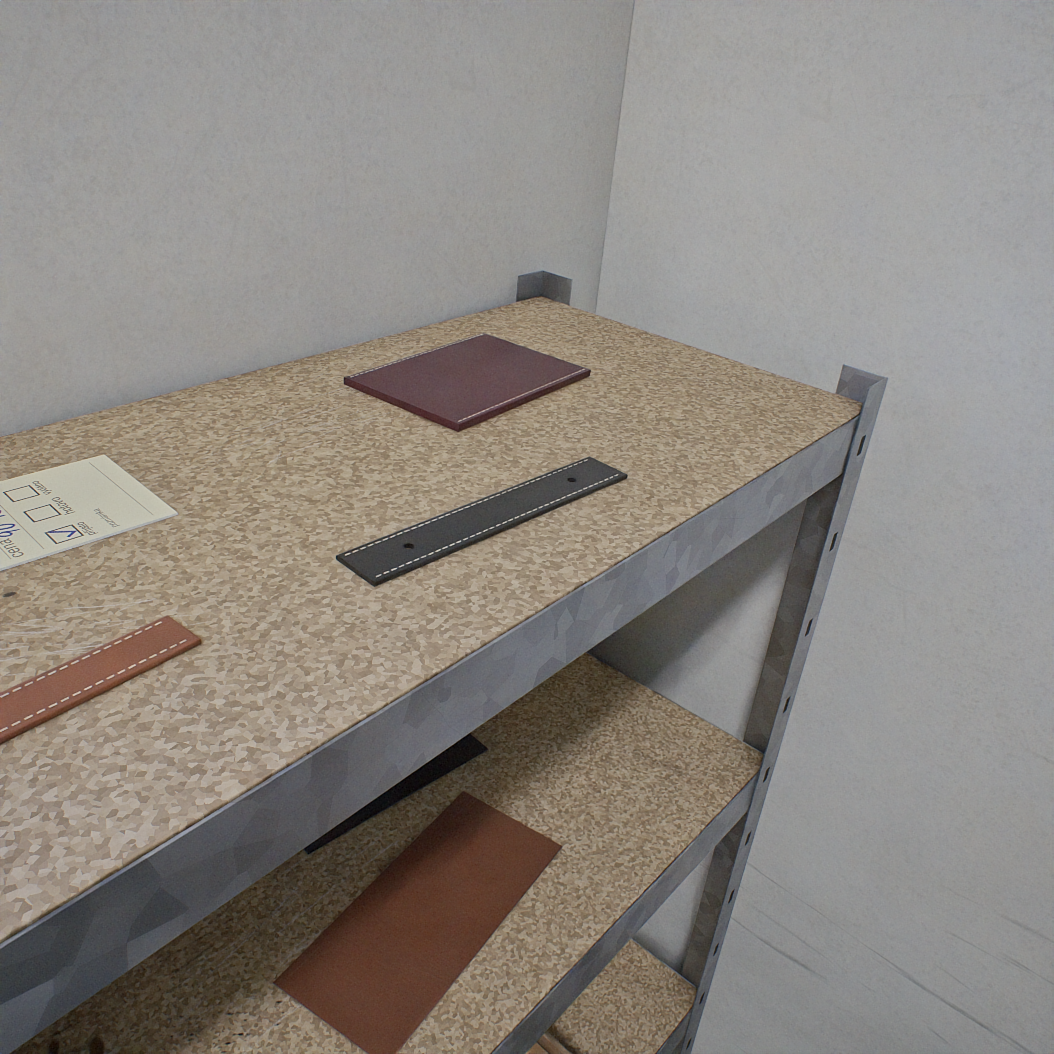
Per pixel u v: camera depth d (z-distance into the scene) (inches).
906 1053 36.97
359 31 22.76
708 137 29.72
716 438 22.54
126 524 16.93
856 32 25.95
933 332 27.27
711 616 36.02
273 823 12.49
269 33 21.04
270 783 12.12
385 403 22.65
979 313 26.30
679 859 27.72
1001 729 29.96
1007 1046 33.81
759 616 34.57
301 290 24.40
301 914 24.92
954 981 34.36
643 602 18.76
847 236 27.95
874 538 30.60
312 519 17.72
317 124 22.87
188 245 21.52
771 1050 41.98
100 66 18.62
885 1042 37.48
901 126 26.00
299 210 23.42
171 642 14.09
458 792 29.08
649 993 37.67
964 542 28.73
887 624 31.32
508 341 26.62
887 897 35.05
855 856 35.38
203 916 12.13
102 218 19.80
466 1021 22.77
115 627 14.46
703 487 20.25
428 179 26.23
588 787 29.72
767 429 23.27
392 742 13.89
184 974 23.20
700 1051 45.27
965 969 33.87
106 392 21.38
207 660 13.98
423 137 25.52
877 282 27.83
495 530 17.75
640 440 22.07
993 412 26.93
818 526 27.70
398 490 18.98
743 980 41.65
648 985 37.97
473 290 29.38
